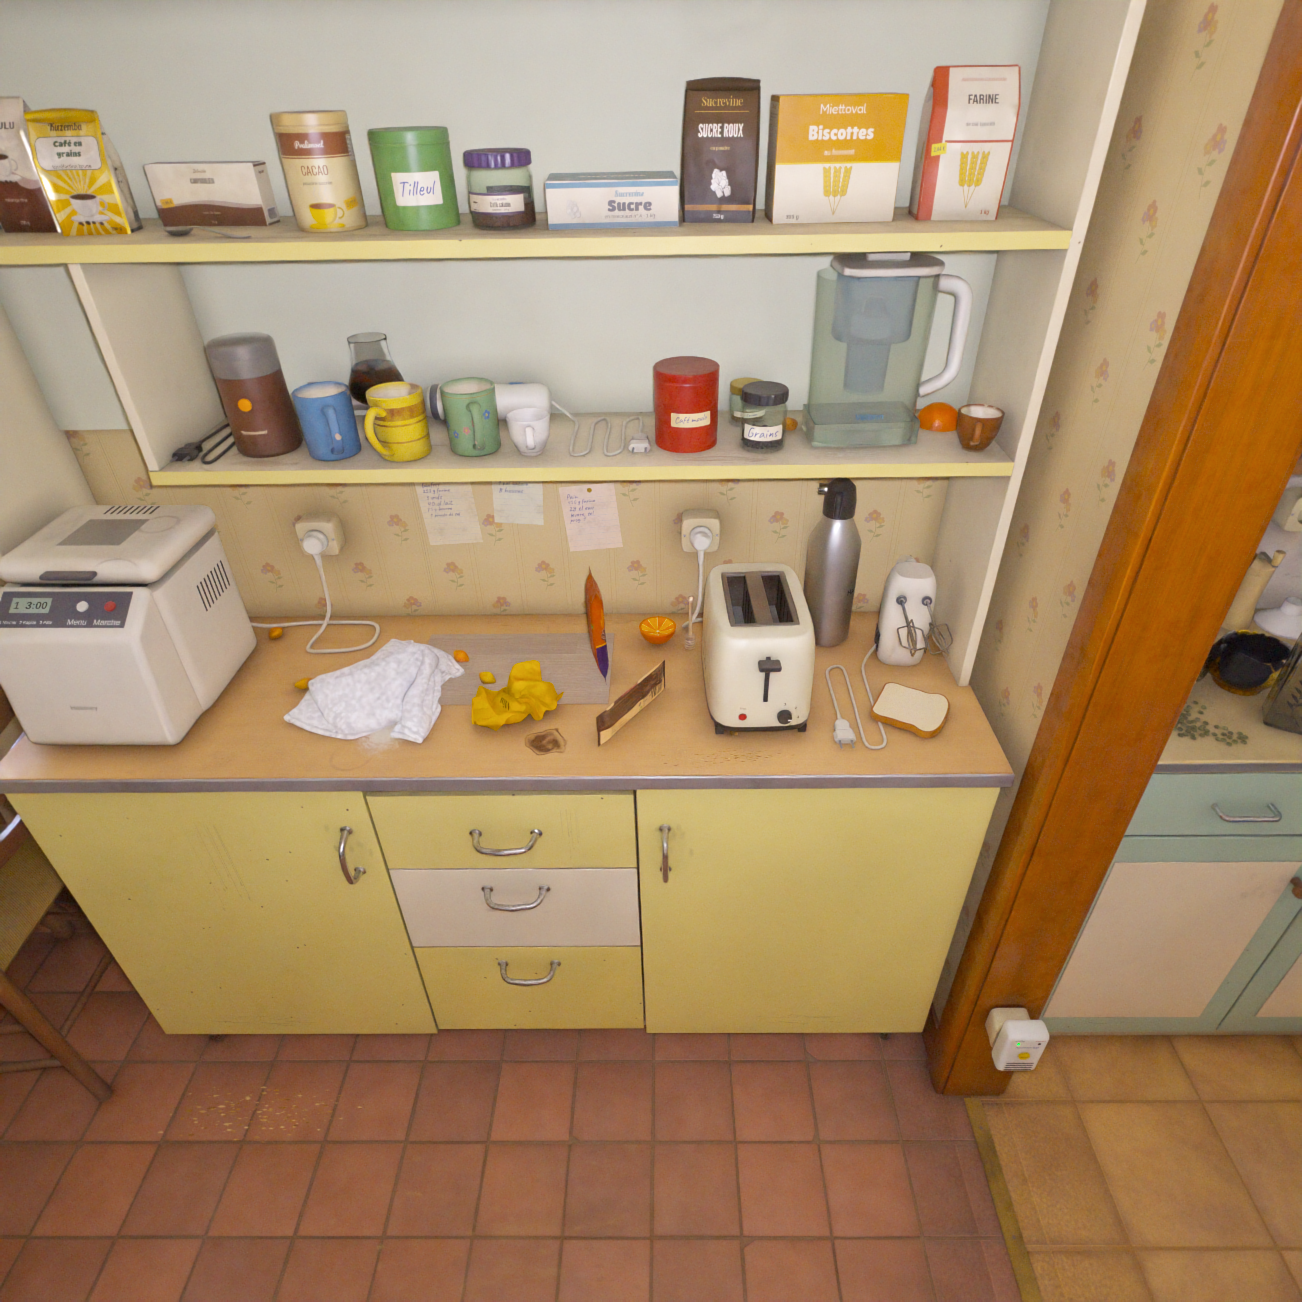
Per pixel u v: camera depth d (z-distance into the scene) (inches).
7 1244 59.43
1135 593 38.97
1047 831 48.59
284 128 39.93
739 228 41.73
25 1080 69.13
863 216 42.54
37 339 51.95
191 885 56.39
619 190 41.29
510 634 61.96
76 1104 67.46
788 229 41.26
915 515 59.26
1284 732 51.83
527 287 49.99
